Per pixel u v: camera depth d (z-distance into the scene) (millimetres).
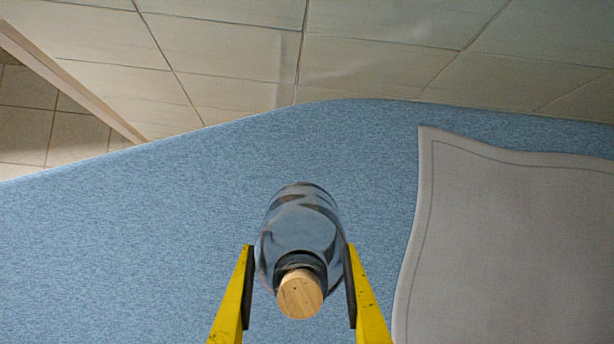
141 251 381
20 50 580
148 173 391
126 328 371
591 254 406
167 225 386
